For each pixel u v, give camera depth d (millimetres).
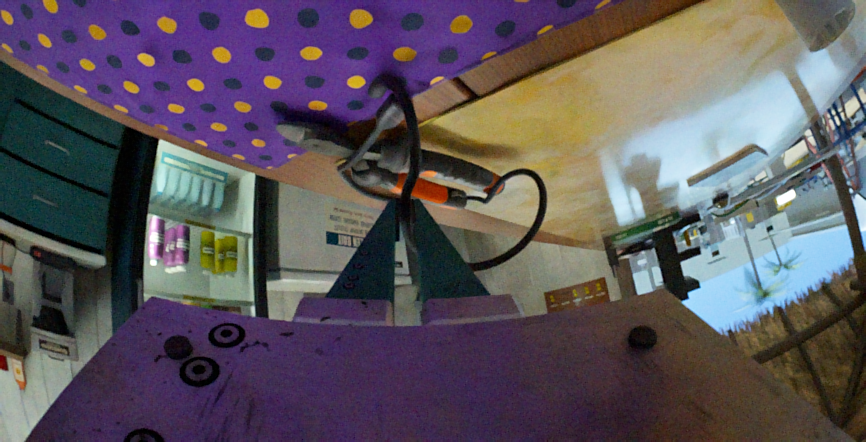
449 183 352
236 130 209
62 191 743
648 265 16327
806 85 316
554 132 286
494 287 4000
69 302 716
